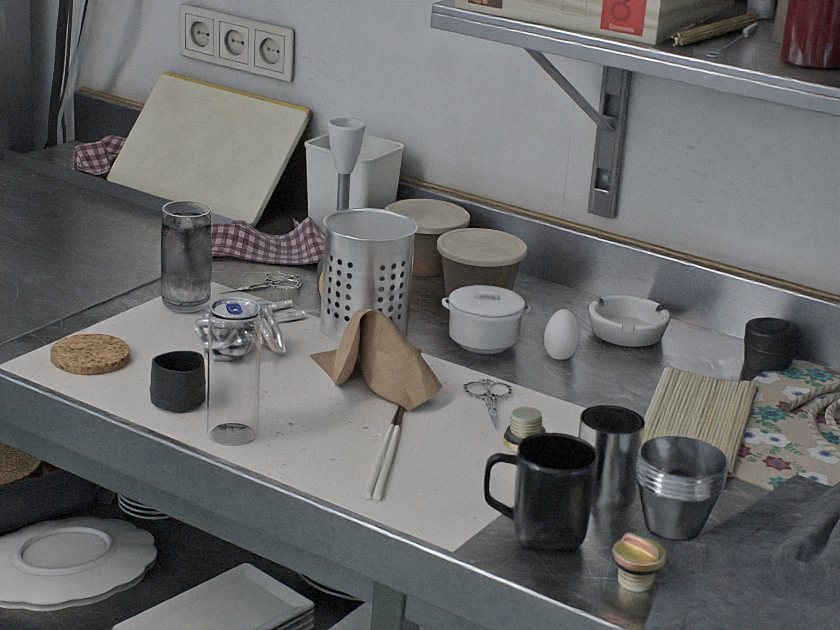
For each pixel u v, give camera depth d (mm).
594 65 2196
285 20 2470
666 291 2212
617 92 2173
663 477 1637
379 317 1901
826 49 1726
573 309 2225
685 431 1885
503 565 1611
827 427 1935
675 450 1713
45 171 2582
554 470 1589
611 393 1988
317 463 1777
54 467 2555
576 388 1995
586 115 2226
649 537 1679
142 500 1895
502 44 2267
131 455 1841
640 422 1721
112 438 1851
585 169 2253
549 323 2057
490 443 1845
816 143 2052
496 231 2253
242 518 1769
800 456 1862
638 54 1788
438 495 1729
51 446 1959
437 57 2335
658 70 1780
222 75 2575
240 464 1764
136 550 2311
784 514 1732
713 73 1745
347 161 2166
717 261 2181
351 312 2050
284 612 2150
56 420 1898
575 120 2239
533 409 1816
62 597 2200
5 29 2617
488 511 1705
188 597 2161
